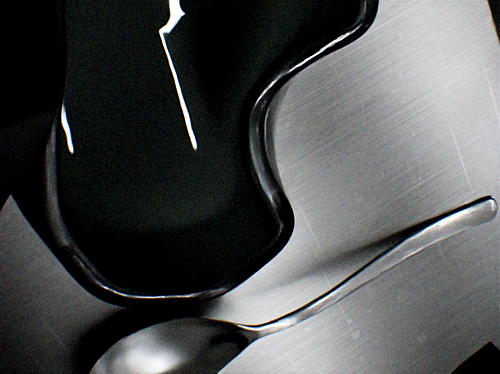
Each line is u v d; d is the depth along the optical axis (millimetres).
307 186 297
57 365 286
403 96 298
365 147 300
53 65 111
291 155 289
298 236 304
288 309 316
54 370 287
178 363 301
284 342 322
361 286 312
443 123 310
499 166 329
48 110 94
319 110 287
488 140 321
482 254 344
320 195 301
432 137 310
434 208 324
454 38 296
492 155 325
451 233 331
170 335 296
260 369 322
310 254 310
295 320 298
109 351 282
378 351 343
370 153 302
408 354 351
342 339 333
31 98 95
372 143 301
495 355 116
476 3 294
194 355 302
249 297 307
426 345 353
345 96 288
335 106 288
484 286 352
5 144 86
